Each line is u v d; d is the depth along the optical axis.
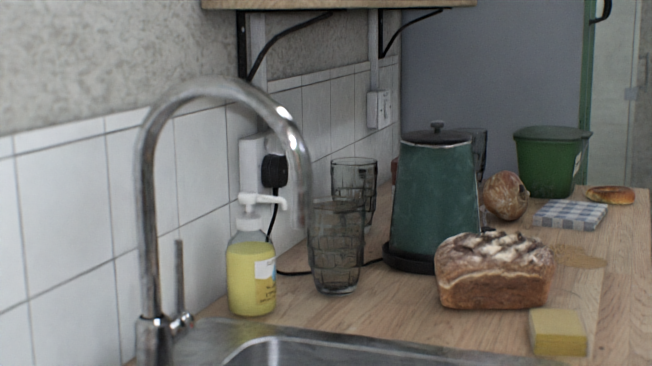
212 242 1.207
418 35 2.105
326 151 1.635
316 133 1.578
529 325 1.098
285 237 1.465
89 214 0.926
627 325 1.116
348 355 1.057
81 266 0.918
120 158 0.976
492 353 1.022
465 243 1.170
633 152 4.206
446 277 1.156
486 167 2.112
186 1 1.111
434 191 1.321
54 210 0.869
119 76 0.977
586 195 1.851
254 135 1.297
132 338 1.024
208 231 1.193
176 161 1.097
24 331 0.837
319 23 1.579
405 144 1.350
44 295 0.862
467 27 2.058
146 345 0.930
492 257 1.148
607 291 1.249
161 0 1.053
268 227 1.393
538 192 1.853
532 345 1.037
